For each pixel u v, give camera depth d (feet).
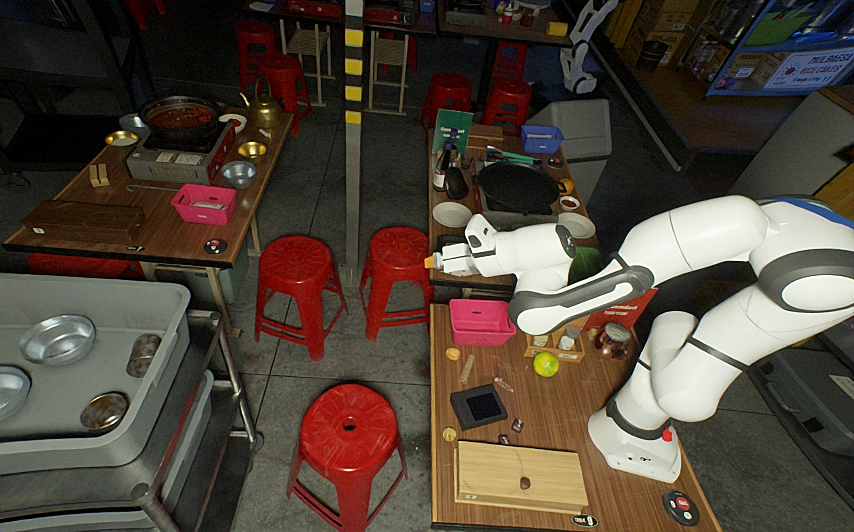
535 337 4.511
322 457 4.569
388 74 14.713
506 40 10.772
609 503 3.632
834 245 2.271
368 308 7.159
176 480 3.786
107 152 6.181
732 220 2.382
